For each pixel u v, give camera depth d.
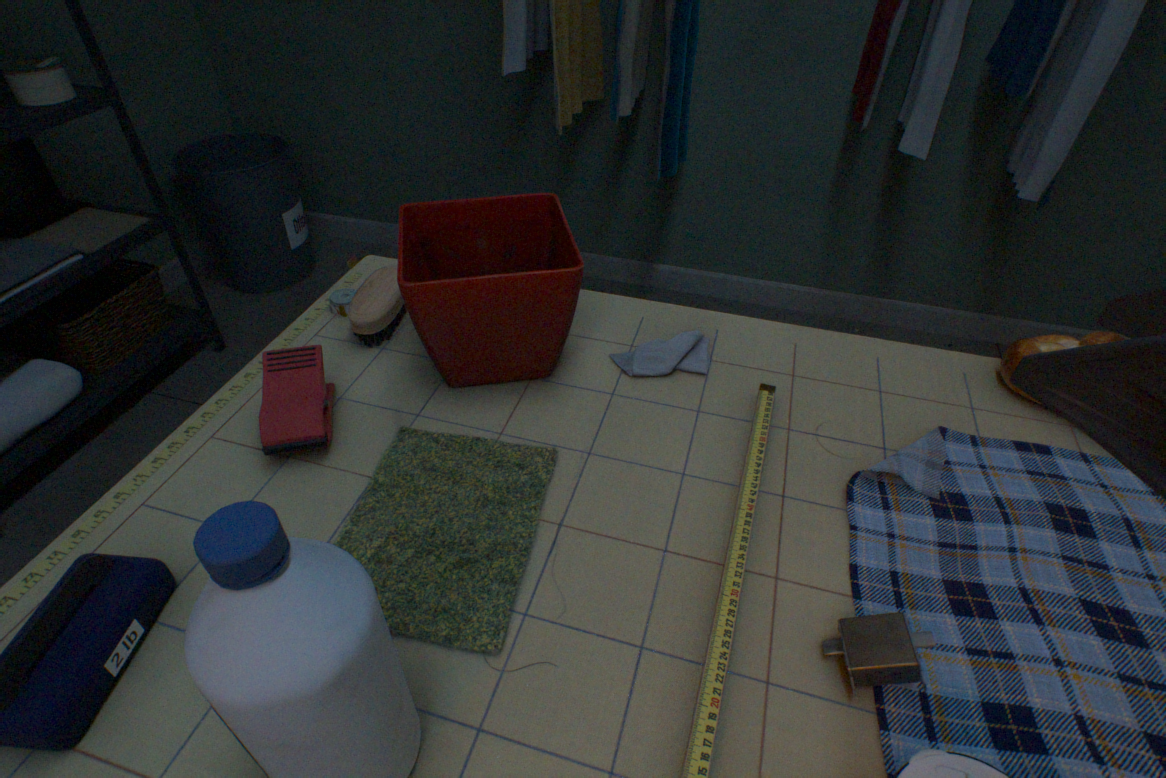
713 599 0.572
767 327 0.883
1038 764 0.470
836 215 2.243
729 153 2.219
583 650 0.537
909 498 0.653
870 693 0.509
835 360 0.828
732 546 0.593
